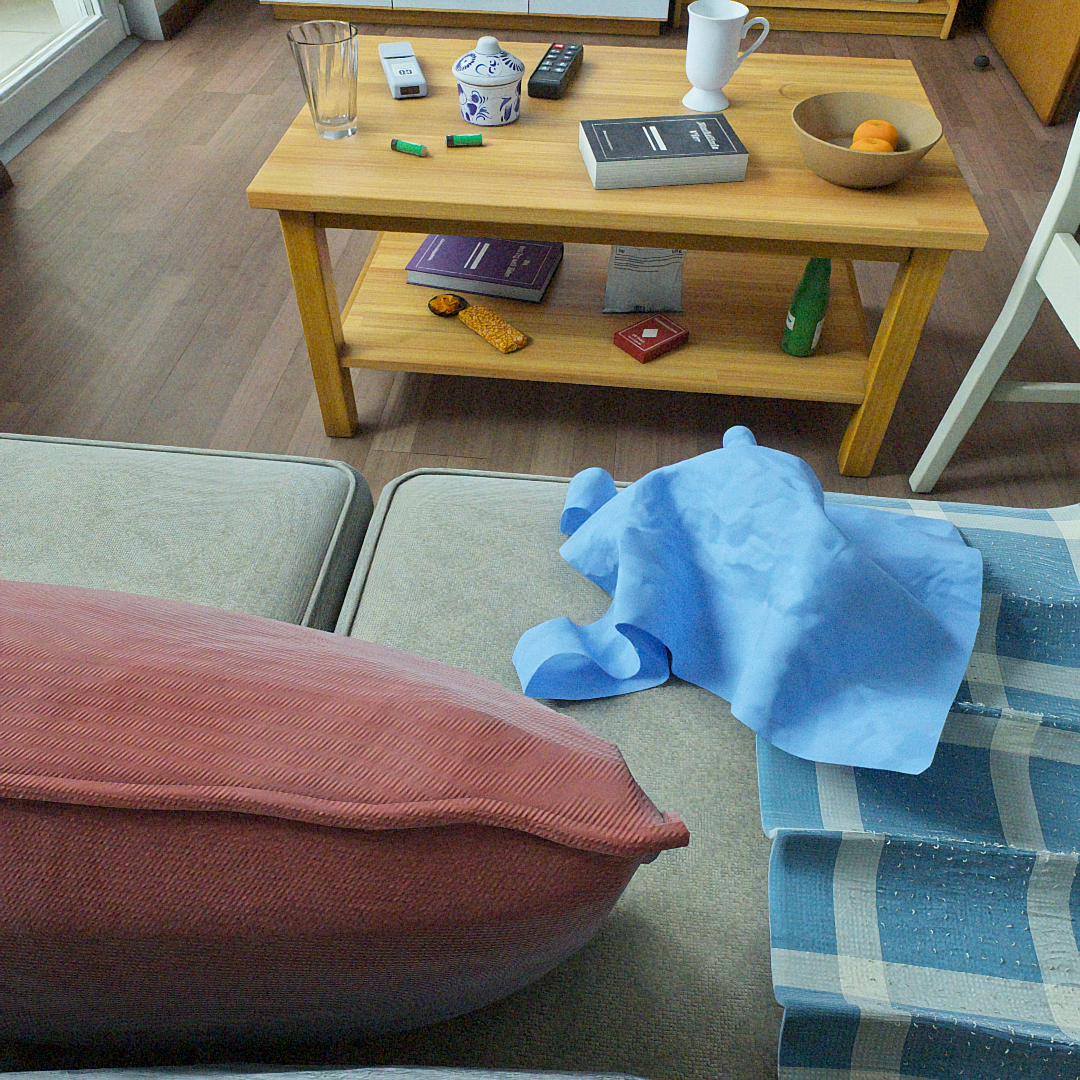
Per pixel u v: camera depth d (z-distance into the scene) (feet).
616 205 3.669
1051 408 4.992
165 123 7.437
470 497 2.520
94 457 2.635
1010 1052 1.455
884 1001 1.556
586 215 3.662
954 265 6.001
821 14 8.848
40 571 2.316
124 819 0.581
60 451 2.659
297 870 0.569
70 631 0.682
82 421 4.872
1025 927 1.660
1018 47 8.095
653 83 4.526
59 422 4.865
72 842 0.584
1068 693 2.023
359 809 0.559
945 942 1.640
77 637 0.676
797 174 3.863
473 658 2.174
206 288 5.763
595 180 3.727
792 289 4.867
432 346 4.498
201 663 0.653
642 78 4.569
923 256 3.719
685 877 1.797
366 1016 0.658
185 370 5.182
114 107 7.646
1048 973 1.607
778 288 4.873
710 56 4.112
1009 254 6.101
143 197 6.576
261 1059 1.583
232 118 7.509
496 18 8.913
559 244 4.994
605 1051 1.579
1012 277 5.905
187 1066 0.670
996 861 1.668
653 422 4.893
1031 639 2.087
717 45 4.074
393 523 2.490
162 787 0.577
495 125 4.166
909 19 8.798
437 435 4.810
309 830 0.568
